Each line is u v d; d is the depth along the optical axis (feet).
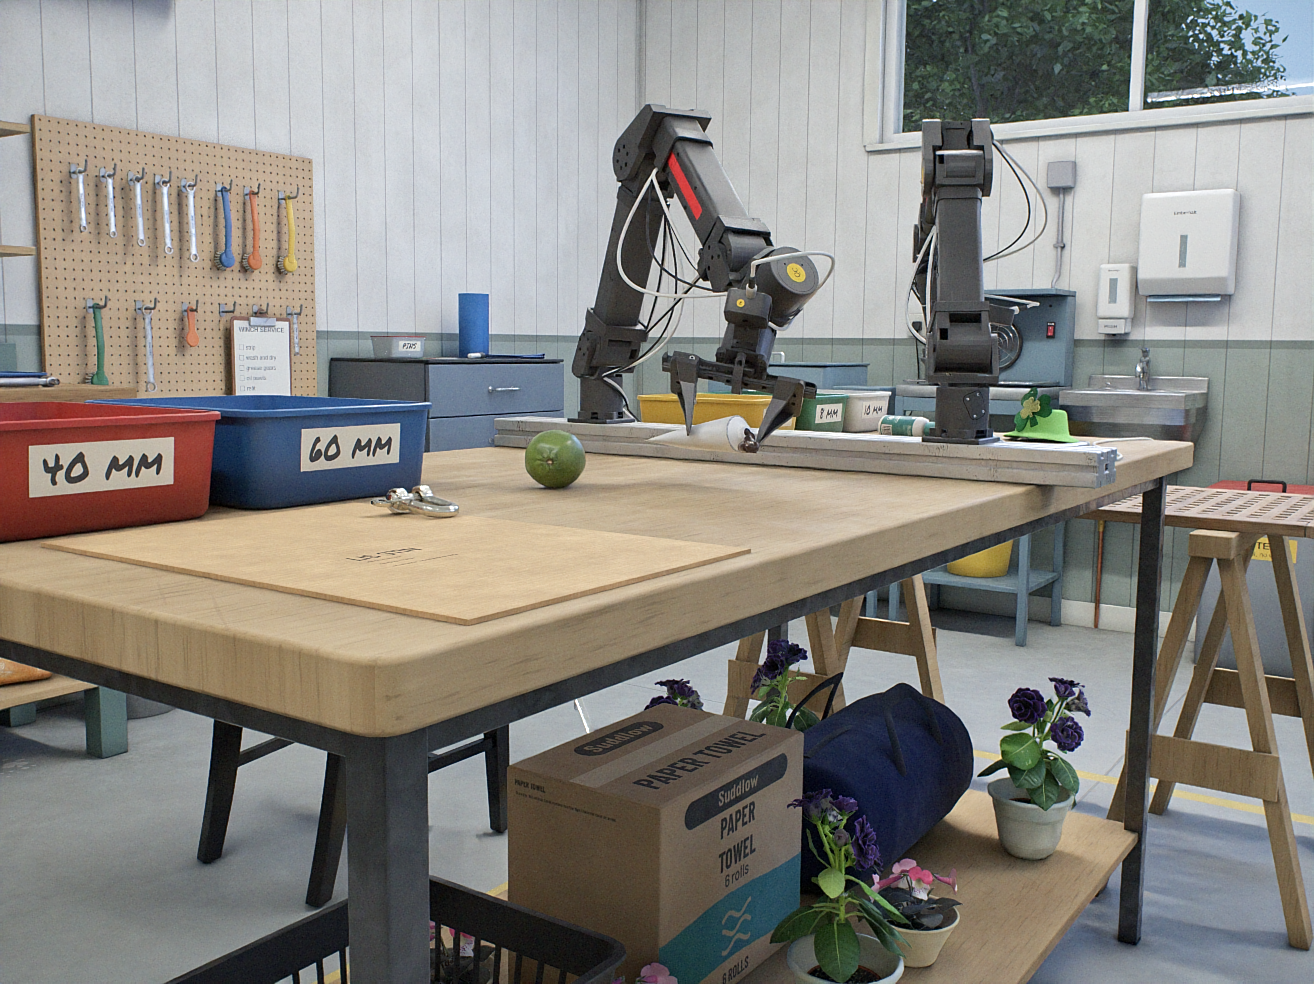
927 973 5.305
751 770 5.163
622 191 5.318
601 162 17.371
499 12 15.463
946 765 6.569
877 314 16.174
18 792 9.125
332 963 6.658
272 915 7.209
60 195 10.956
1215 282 13.475
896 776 6.124
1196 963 6.754
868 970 4.855
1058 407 14.340
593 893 4.841
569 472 4.179
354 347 13.936
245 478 3.593
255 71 12.600
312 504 3.768
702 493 4.153
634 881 4.718
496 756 8.337
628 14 17.631
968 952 5.493
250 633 2.101
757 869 5.270
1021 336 14.646
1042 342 14.530
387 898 2.120
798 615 3.328
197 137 12.110
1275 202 13.425
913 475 4.781
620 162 5.223
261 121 12.703
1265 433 13.680
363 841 2.138
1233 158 13.621
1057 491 4.722
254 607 2.298
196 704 2.414
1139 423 13.299
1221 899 7.547
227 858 7.997
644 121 5.032
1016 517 4.348
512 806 5.047
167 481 3.314
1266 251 13.516
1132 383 14.384
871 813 5.879
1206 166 13.783
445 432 13.064
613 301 5.477
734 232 4.679
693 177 4.833
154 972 6.544
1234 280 13.654
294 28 12.953
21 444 2.975
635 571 2.643
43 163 10.810
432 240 14.805
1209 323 13.906
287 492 3.651
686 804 4.760
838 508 3.801
